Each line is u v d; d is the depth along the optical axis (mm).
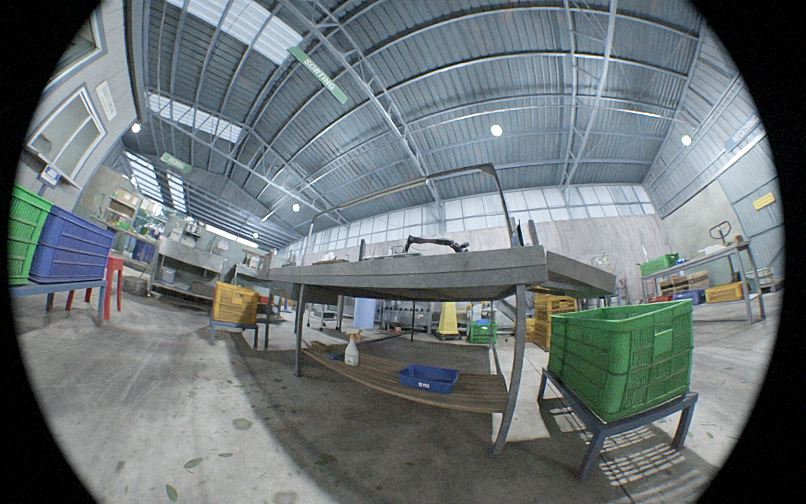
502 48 1257
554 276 433
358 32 1423
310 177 5574
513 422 394
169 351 294
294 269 1102
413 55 1896
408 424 507
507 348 1651
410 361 1454
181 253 1100
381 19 1162
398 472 234
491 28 947
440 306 3130
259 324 1774
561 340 472
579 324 354
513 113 2498
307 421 420
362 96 2906
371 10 966
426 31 1351
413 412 607
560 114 1911
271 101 2716
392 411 612
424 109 3079
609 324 196
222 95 1720
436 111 3069
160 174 2025
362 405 642
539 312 1588
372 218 7250
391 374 728
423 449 342
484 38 1203
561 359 429
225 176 5223
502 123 2839
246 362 711
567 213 3359
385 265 705
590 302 2401
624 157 1480
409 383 593
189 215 5546
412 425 499
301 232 9696
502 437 270
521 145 3150
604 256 2112
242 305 1011
